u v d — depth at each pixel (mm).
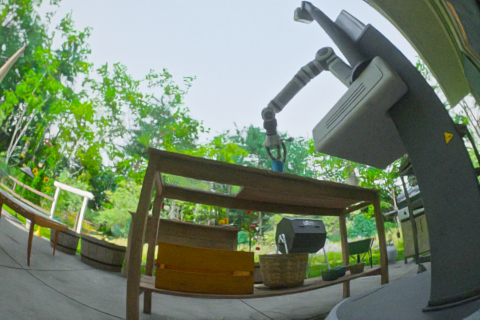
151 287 555
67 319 252
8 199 355
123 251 1760
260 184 878
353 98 338
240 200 1231
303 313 893
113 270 1539
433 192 189
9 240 430
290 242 2386
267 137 925
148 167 724
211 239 2021
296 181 956
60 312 261
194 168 806
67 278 655
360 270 927
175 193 1106
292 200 1250
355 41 405
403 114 269
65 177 7816
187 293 582
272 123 886
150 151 747
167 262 629
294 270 796
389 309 196
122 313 572
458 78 1424
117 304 664
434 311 93
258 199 1236
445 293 97
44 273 480
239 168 856
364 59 297
